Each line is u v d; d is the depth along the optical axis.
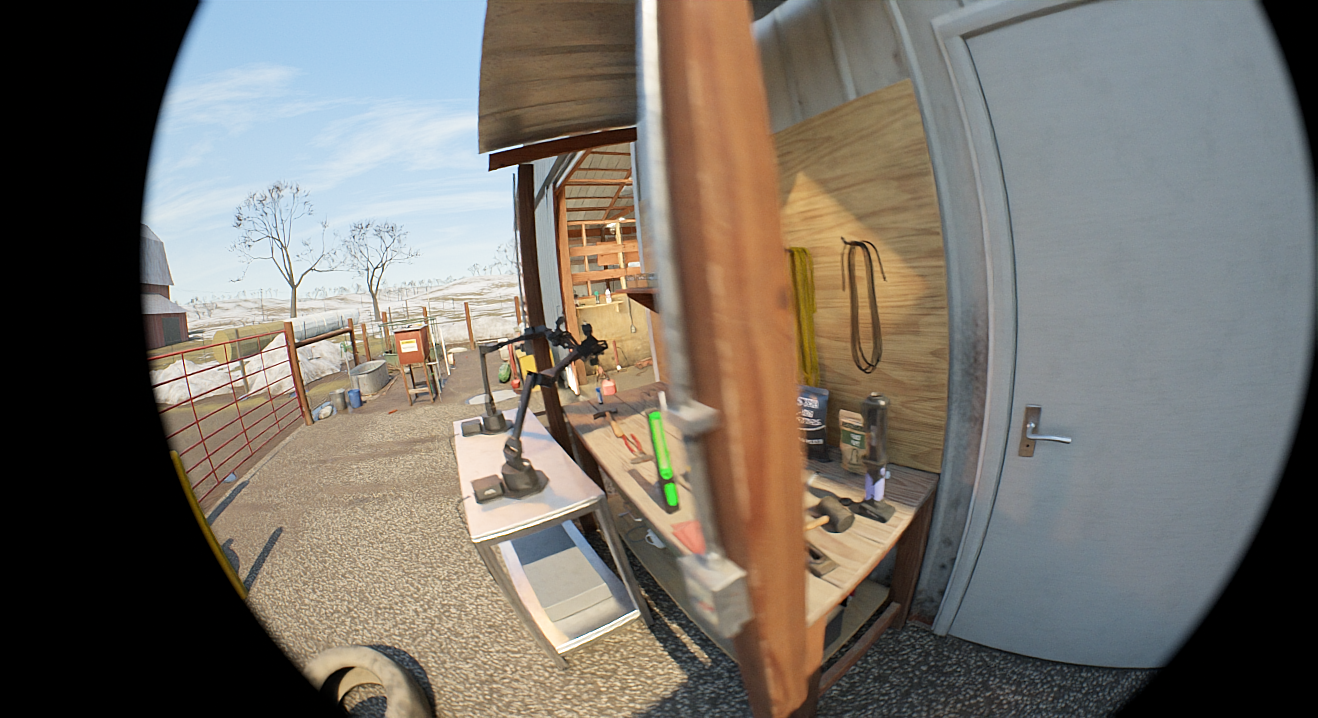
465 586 0.946
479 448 1.193
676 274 0.333
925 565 0.803
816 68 1.075
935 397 0.815
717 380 0.296
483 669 0.499
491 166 1.541
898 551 0.834
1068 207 0.539
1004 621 0.507
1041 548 0.505
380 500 1.363
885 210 0.910
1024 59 0.552
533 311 1.634
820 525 0.712
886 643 0.725
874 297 0.924
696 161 0.291
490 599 0.921
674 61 0.308
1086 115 0.463
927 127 0.802
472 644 0.607
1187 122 0.248
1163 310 0.349
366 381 3.567
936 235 0.799
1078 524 0.437
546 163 4.928
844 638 0.692
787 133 1.158
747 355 0.300
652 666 0.734
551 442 1.328
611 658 0.750
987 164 0.678
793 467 0.328
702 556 0.301
